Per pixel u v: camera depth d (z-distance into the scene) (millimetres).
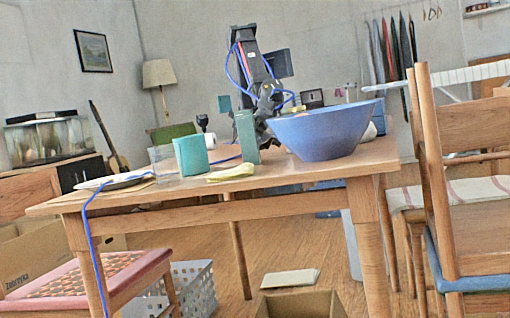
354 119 956
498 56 4198
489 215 1143
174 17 5434
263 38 5206
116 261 1587
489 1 4492
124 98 5071
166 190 993
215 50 5369
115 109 4876
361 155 990
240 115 1124
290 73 1561
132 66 5324
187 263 2255
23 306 1340
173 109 5619
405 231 1891
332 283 2235
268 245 3012
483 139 1321
